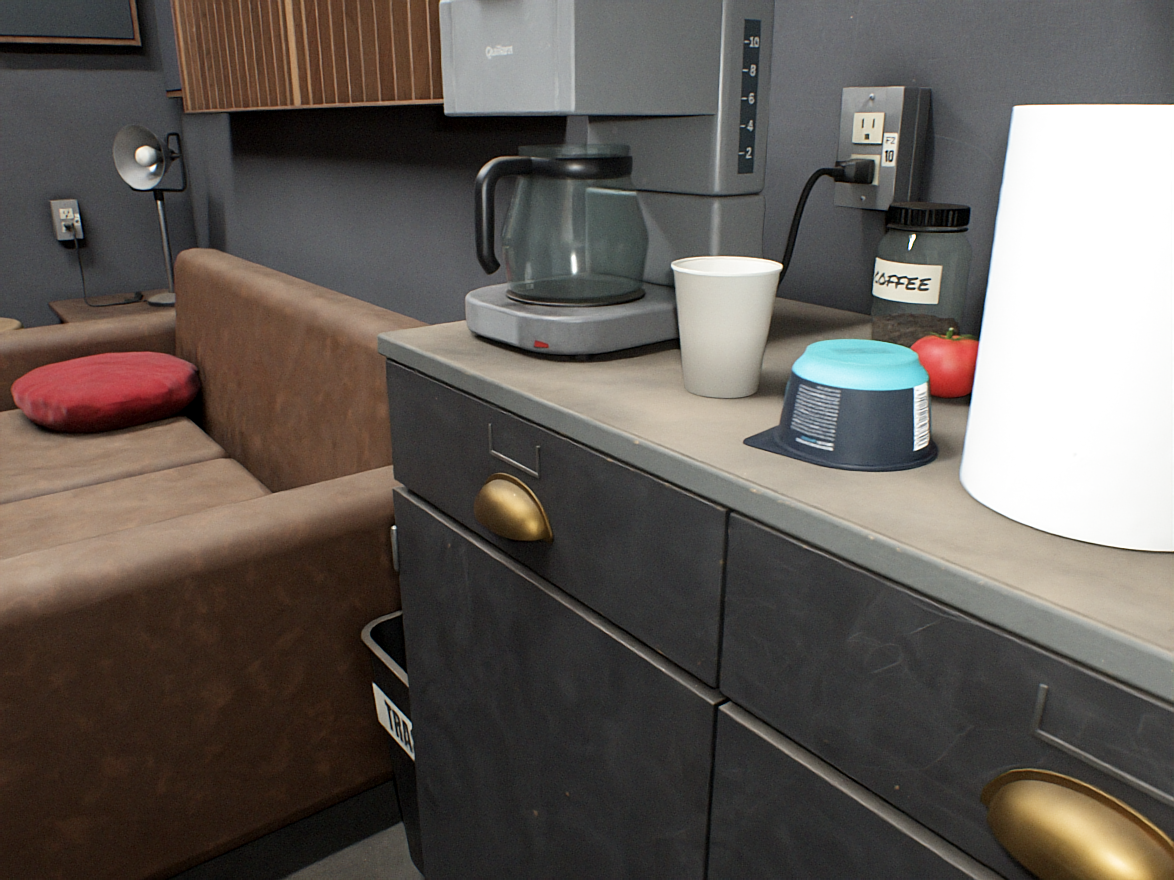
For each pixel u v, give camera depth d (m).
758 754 0.566
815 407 0.549
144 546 1.127
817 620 0.503
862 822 0.507
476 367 0.764
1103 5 0.735
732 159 0.814
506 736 0.847
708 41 0.759
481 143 1.520
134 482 1.772
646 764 0.669
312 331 1.652
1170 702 0.362
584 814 0.759
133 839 1.181
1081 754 0.391
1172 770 0.362
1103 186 0.401
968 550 0.439
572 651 0.720
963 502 0.494
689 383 0.690
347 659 1.310
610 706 0.692
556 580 0.717
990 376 0.477
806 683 0.520
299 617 1.244
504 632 0.806
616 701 0.684
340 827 1.462
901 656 0.461
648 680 0.645
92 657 1.087
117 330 2.367
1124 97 0.737
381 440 1.462
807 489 0.512
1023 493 0.462
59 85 2.661
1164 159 0.383
